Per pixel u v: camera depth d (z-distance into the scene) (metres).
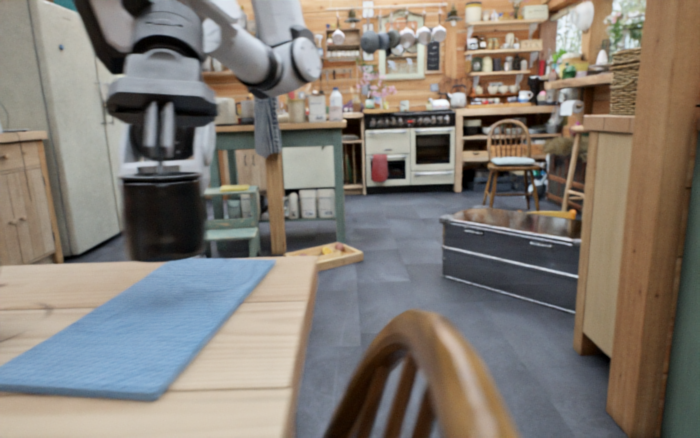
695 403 1.164
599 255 1.594
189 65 0.549
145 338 0.411
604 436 1.326
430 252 3.077
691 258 1.160
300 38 0.816
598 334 1.618
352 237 3.517
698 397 1.153
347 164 5.297
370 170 5.171
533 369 1.674
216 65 5.327
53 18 3.008
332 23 5.427
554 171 4.314
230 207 3.290
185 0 0.602
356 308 2.251
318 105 3.084
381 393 0.390
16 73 2.943
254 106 2.864
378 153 5.129
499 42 5.448
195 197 0.467
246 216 3.288
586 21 4.260
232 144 3.152
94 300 0.520
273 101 2.832
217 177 3.194
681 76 1.096
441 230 3.616
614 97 1.549
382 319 2.122
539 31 5.391
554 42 5.390
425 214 4.181
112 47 0.835
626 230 1.293
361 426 0.395
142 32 0.544
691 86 1.100
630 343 1.293
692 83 1.099
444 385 0.239
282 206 3.129
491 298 2.305
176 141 0.933
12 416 0.319
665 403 1.277
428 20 5.407
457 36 5.440
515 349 1.816
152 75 0.529
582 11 4.250
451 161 5.137
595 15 4.269
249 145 3.152
